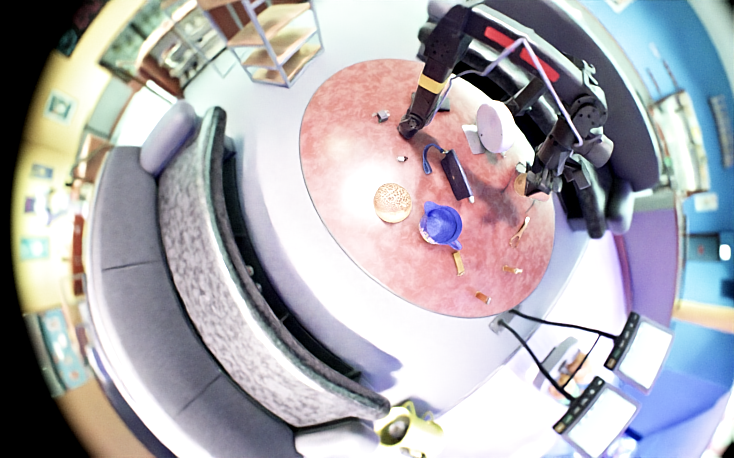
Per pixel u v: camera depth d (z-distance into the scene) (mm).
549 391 754
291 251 995
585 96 141
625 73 1073
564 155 252
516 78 804
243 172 957
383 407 637
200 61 787
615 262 1486
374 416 593
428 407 1059
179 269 480
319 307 1003
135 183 290
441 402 1076
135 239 278
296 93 1028
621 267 1485
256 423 378
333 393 582
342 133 547
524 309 1203
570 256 1305
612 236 1476
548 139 268
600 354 1457
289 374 548
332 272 1027
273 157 996
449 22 157
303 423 528
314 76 1050
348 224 539
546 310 1242
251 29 529
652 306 1038
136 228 292
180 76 723
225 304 528
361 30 1121
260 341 542
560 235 1287
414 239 565
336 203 537
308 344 937
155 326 253
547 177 297
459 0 611
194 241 510
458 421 1082
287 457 311
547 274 1248
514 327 1185
